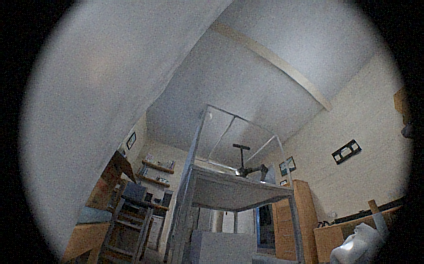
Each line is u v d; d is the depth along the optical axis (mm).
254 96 1844
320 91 1542
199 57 1458
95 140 90
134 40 59
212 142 2828
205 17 142
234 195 1096
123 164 408
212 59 1470
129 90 110
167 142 2999
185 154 3155
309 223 1150
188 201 612
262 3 858
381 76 760
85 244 203
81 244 183
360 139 1026
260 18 995
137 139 2283
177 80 1744
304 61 1273
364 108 1013
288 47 1191
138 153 2572
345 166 1154
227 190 991
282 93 1722
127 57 66
